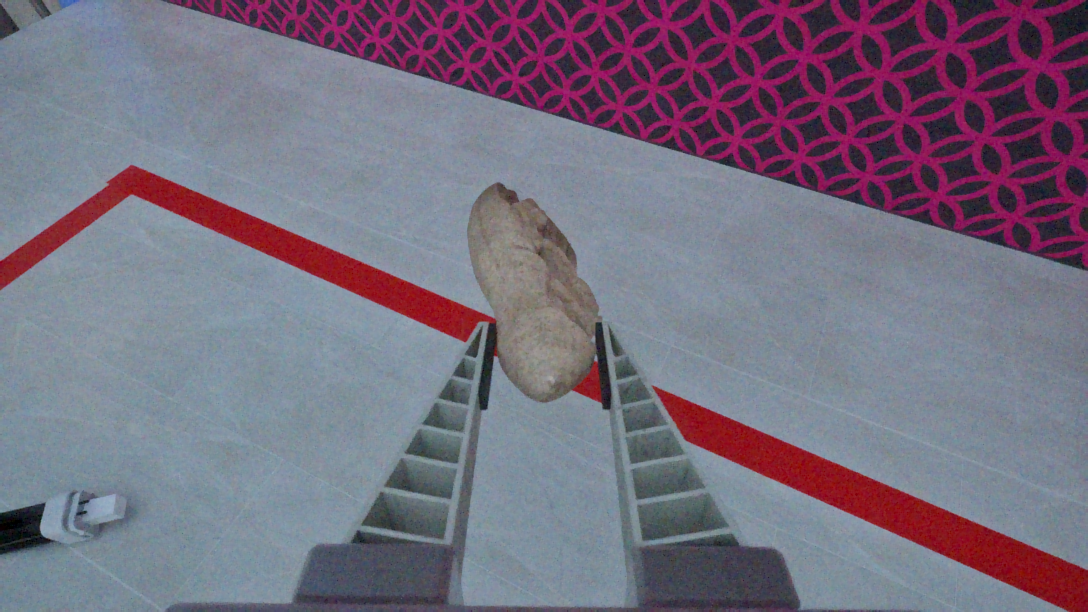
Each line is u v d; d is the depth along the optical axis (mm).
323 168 678
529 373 148
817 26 529
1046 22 455
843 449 468
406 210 636
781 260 591
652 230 617
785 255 596
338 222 625
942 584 408
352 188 657
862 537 427
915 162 580
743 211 635
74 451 467
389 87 779
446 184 661
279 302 559
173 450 468
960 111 528
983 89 507
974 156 551
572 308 172
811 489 448
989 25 472
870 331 538
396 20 743
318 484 451
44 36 860
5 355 522
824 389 501
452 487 126
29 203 642
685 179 667
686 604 94
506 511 438
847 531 429
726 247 602
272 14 836
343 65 812
